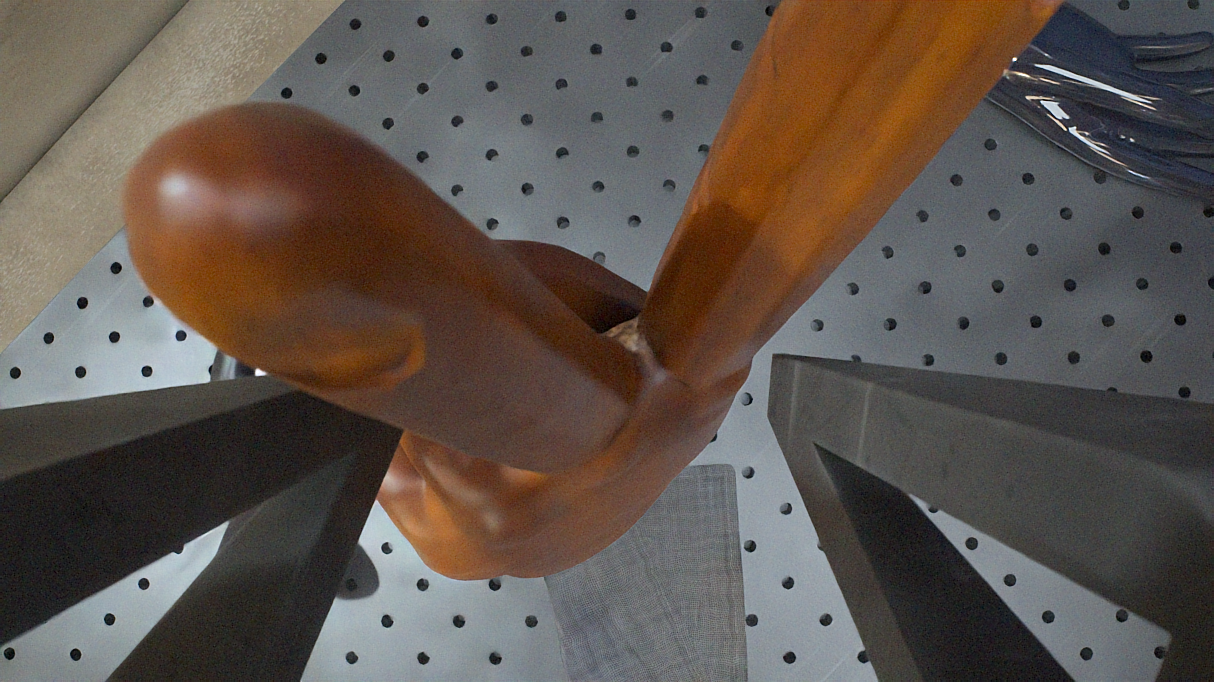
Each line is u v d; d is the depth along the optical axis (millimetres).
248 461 75
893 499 97
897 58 55
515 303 59
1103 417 62
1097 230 419
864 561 90
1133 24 425
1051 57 386
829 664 410
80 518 53
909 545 91
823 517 102
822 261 84
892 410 82
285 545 90
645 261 426
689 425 134
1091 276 417
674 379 122
